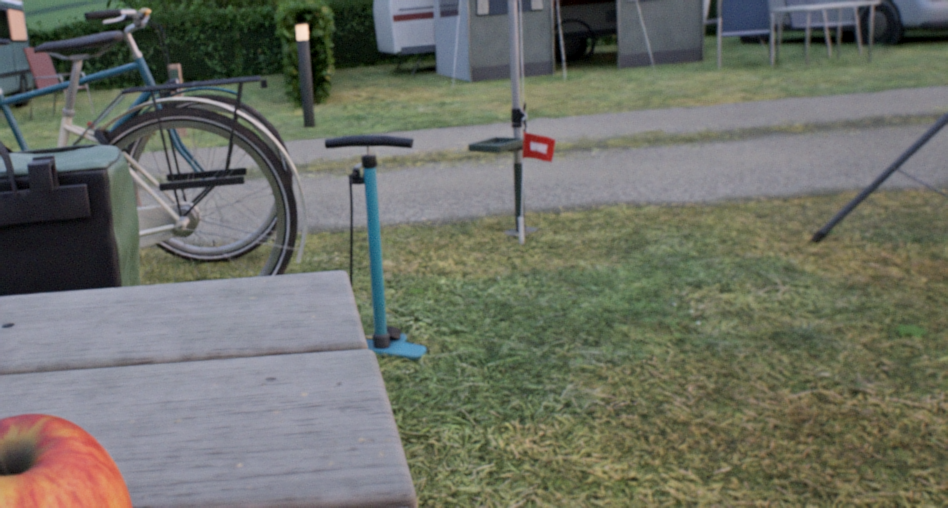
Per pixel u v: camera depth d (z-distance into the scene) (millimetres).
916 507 1332
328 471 311
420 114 7605
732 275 2475
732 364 1899
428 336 2244
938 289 2237
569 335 2156
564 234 3131
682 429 1640
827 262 2526
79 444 232
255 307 507
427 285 2677
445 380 1961
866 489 1392
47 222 770
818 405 1680
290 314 488
